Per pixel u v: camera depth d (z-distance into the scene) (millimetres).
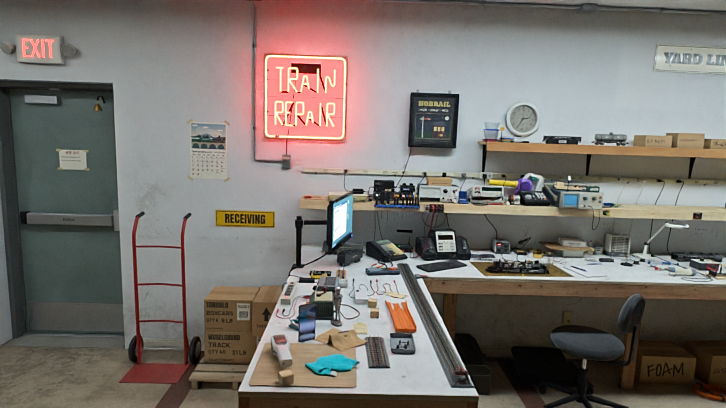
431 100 3416
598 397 3020
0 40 3363
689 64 3470
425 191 3349
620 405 2977
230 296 3388
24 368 3378
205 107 3459
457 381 1626
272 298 3334
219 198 3562
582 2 3241
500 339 3774
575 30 3423
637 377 3469
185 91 3439
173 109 3457
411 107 3402
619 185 3602
